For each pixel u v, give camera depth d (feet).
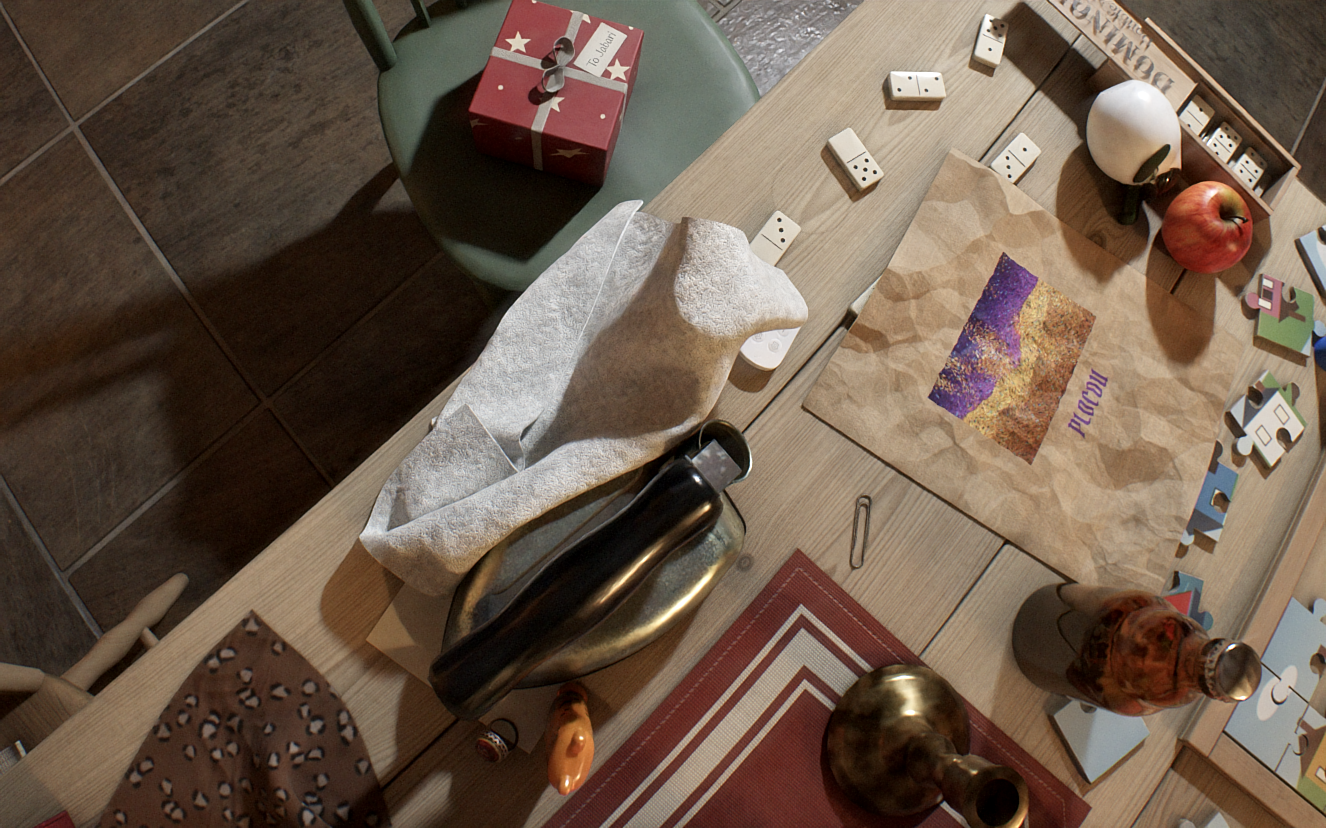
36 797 1.366
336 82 4.898
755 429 1.890
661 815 1.495
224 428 3.972
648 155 3.283
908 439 1.899
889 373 1.965
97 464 3.808
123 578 3.582
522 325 1.938
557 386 1.884
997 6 2.492
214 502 3.805
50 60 4.781
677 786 1.524
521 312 1.957
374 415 4.088
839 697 1.628
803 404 1.919
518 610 1.279
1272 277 2.140
